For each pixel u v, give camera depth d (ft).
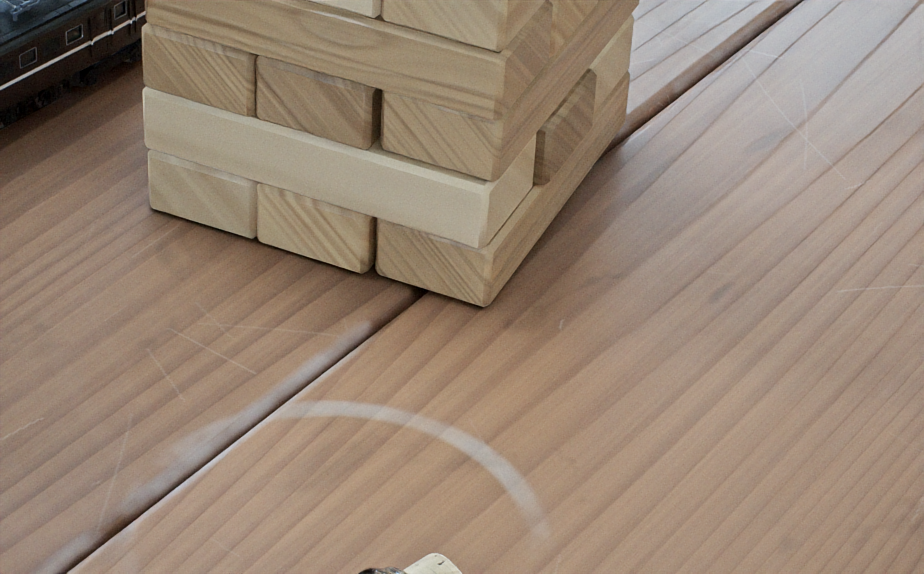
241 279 1.645
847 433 1.552
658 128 1.809
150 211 1.700
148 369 1.568
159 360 1.576
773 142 1.802
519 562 1.448
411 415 1.546
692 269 1.678
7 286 1.628
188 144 1.650
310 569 1.435
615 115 1.775
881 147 1.804
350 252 1.644
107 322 1.603
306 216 1.642
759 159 1.784
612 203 1.733
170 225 1.688
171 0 1.586
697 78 1.876
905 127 1.826
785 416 1.562
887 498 1.506
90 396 1.545
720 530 1.477
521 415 1.551
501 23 1.495
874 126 1.825
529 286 1.655
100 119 1.784
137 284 1.636
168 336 1.595
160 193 1.685
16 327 1.595
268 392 1.558
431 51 1.524
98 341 1.588
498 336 1.612
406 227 1.619
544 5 1.558
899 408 1.573
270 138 1.617
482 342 1.606
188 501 1.475
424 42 1.523
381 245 1.635
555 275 1.665
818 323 1.638
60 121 1.780
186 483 1.489
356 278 1.652
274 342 1.595
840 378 1.594
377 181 1.599
